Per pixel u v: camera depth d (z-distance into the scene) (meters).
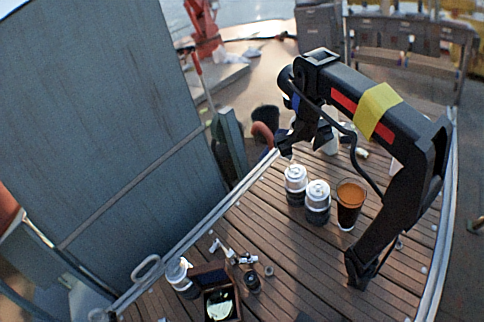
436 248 0.410
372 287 0.426
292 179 0.641
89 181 0.592
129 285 0.791
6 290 0.395
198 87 3.579
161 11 0.613
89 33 0.480
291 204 0.703
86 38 0.478
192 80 4.059
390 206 0.232
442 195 0.508
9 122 0.370
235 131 1.155
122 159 0.662
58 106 0.472
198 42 5.655
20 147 0.408
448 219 0.454
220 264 0.476
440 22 1.341
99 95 0.555
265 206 0.739
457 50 1.766
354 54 2.394
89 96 0.534
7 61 0.328
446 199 0.491
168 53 0.678
